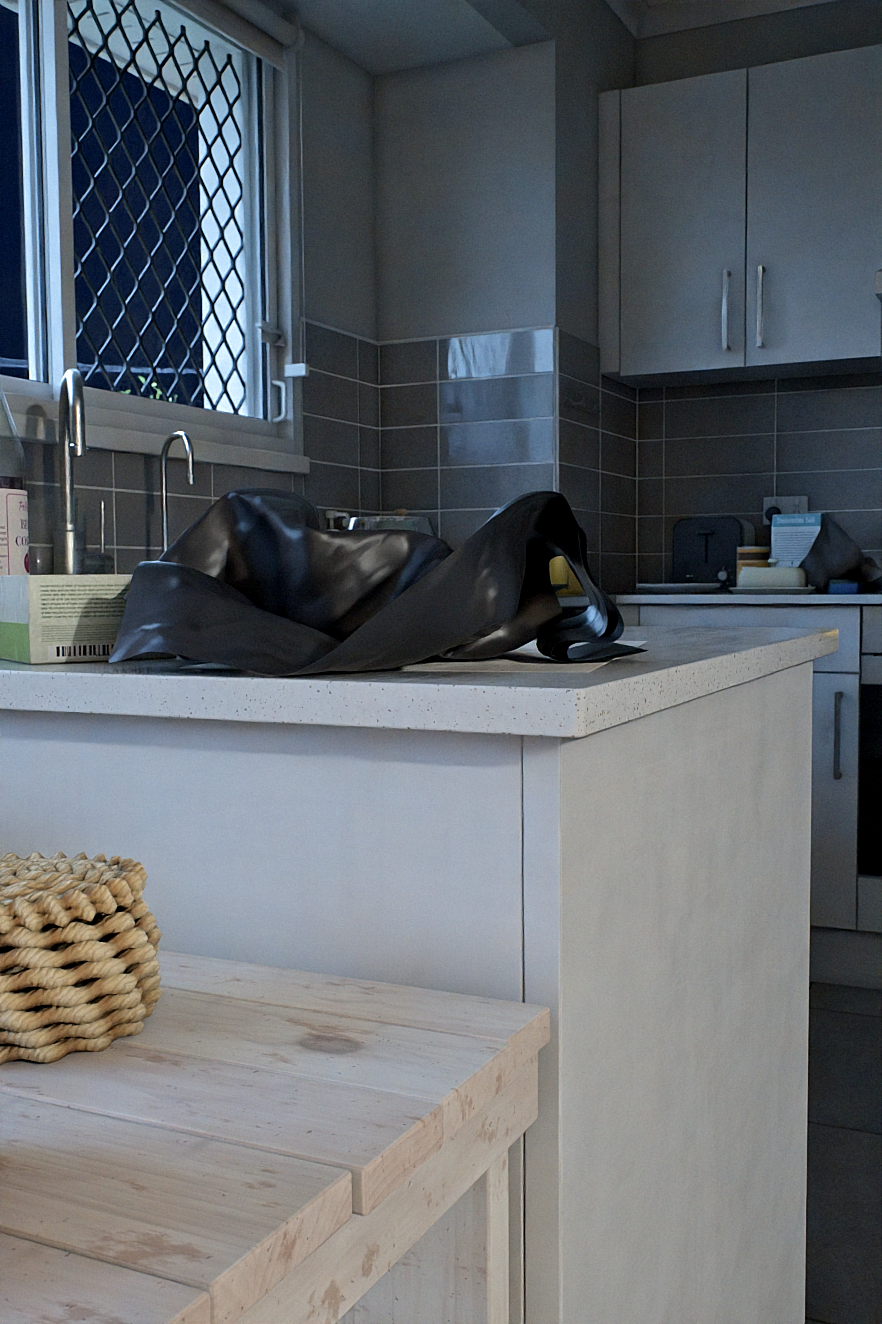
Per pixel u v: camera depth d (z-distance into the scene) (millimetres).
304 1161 404
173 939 650
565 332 3114
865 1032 2649
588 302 3277
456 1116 460
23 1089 463
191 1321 324
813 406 3423
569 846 565
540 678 581
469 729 548
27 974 480
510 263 3114
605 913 612
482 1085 480
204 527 710
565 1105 568
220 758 630
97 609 719
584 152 3225
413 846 587
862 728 2850
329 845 607
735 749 841
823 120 3068
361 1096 455
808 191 3093
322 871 609
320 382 3029
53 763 677
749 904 889
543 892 561
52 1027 487
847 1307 1657
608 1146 624
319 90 3011
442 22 2932
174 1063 487
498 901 570
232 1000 559
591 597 702
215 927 638
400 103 3213
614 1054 629
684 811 733
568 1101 572
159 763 647
